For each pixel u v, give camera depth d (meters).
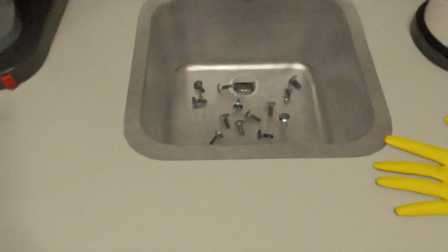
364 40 0.671
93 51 0.667
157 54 0.730
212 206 0.508
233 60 0.847
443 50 0.627
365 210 0.504
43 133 0.574
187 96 0.814
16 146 0.562
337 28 0.737
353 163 0.542
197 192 0.519
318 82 0.820
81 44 0.676
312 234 0.487
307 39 0.807
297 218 0.498
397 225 0.492
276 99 0.807
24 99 0.610
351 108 0.663
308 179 0.529
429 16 0.638
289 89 0.798
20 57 0.610
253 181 0.528
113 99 0.609
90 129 0.578
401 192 0.517
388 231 0.488
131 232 0.490
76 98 0.610
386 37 0.678
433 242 0.479
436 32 0.626
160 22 0.744
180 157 0.547
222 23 0.778
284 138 0.754
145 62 0.649
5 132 0.576
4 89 0.619
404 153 0.550
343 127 0.693
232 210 0.505
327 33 0.770
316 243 0.481
